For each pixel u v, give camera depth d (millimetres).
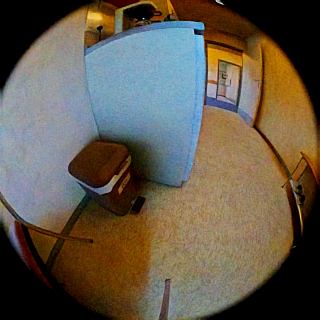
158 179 722
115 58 311
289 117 476
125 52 286
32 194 229
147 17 216
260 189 577
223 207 552
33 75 110
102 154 427
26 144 199
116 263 337
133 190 599
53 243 274
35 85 150
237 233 393
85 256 329
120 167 402
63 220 401
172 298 166
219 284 173
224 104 3167
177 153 539
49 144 324
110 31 315
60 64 212
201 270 283
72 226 454
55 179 375
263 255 178
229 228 435
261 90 1067
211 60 2799
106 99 466
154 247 422
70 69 283
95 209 584
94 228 483
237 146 1055
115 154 425
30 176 228
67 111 380
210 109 2285
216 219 501
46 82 198
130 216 564
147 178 756
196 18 666
